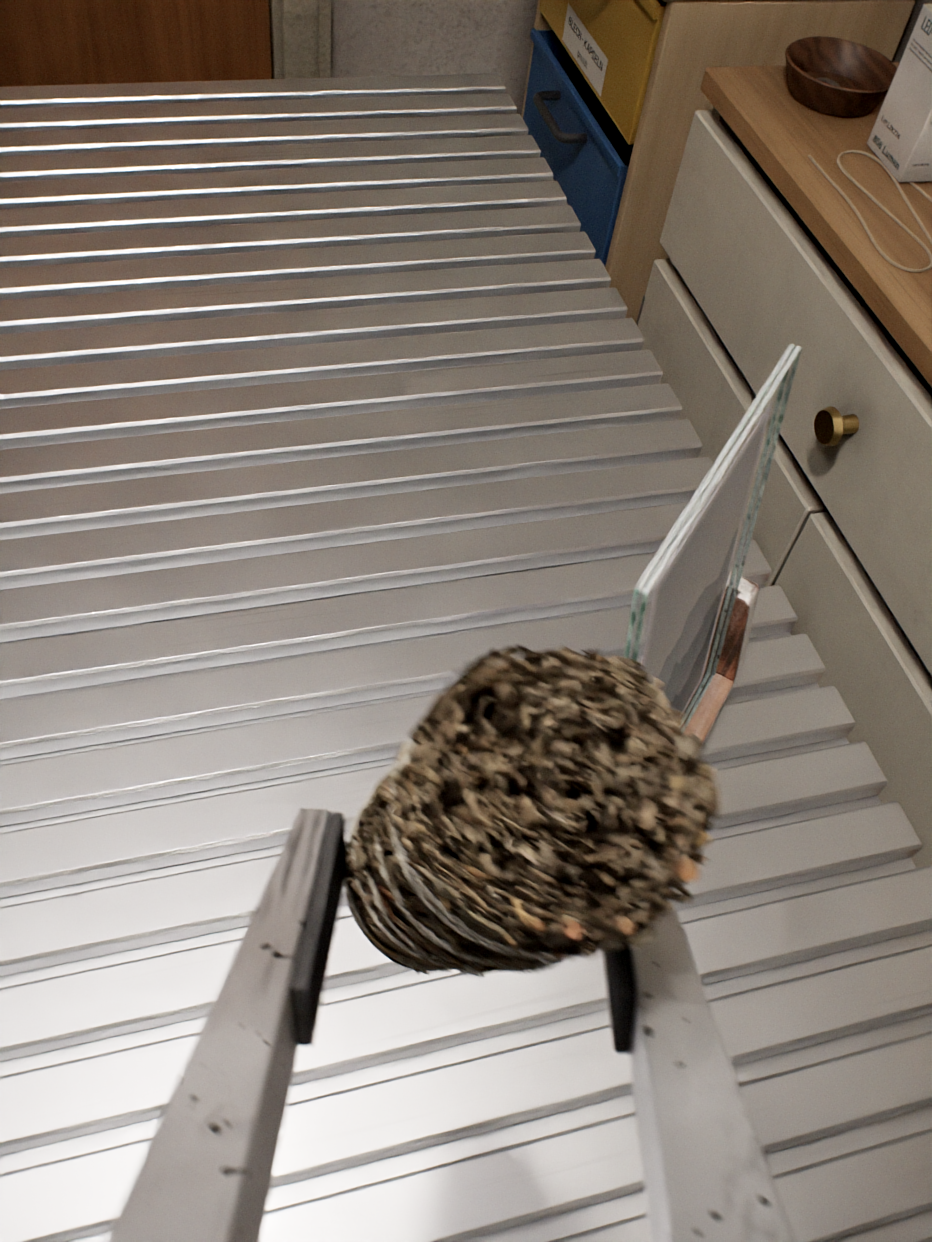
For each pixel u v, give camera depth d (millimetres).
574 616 520
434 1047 396
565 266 699
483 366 629
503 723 104
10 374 584
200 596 505
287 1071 122
